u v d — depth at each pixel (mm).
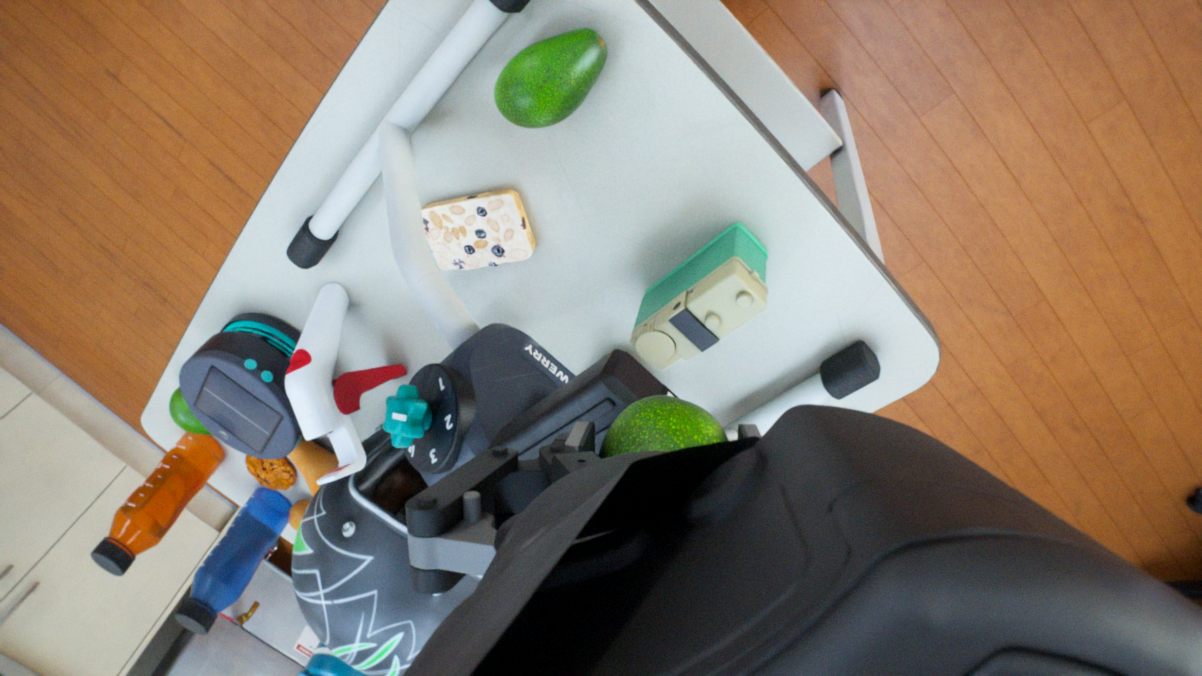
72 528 2025
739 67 882
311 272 674
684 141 508
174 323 1944
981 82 1075
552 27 478
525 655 65
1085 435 1443
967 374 1425
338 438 633
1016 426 1474
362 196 582
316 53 1324
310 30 1296
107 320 2025
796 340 591
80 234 1816
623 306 611
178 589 2167
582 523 65
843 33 1088
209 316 753
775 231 535
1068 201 1151
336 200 576
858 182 836
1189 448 1394
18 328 2197
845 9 1065
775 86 886
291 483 899
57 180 1709
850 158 888
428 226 590
